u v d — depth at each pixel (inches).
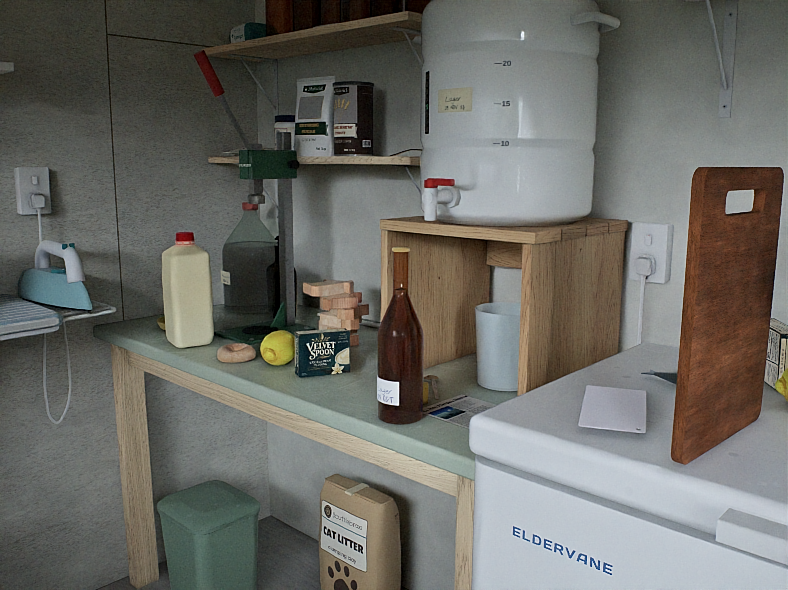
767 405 39.02
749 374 35.10
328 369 57.64
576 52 47.66
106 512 78.17
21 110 66.60
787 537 26.46
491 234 47.68
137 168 75.96
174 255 63.63
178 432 83.77
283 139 69.59
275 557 85.54
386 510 71.09
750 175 31.91
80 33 69.67
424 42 50.86
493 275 65.79
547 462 34.65
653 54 53.09
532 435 35.26
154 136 76.92
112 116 73.20
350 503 72.77
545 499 35.20
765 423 36.33
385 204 73.84
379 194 74.24
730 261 31.62
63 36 68.51
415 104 69.39
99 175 73.01
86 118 71.25
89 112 71.39
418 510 76.44
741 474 30.39
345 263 79.12
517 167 47.65
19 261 68.25
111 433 77.52
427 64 50.56
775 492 28.68
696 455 31.98
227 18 81.57
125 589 78.55
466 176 48.76
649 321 56.13
